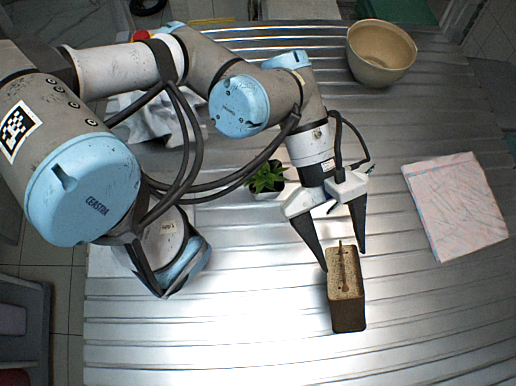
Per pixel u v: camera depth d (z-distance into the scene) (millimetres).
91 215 183
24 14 2289
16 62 191
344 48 800
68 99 187
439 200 620
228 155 663
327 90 734
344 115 706
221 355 511
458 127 700
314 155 401
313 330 528
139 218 250
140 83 308
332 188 366
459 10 755
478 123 711
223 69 331
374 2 1226
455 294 547
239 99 304
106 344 522
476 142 685
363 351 522
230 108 314
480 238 586
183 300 547
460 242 584
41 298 1232
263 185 570
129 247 251
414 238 593
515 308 529
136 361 502
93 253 564
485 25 1463
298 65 379
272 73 344
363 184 360
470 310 534
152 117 613
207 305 545
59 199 152
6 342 1165
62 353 1282
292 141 407
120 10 712
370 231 600
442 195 625
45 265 1451
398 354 508
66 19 2211
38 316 1225
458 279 559
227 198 625
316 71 763
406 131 692
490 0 1369
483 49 1522
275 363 516
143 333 522
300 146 403
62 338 1311
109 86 277
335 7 1191
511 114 1088
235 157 661
